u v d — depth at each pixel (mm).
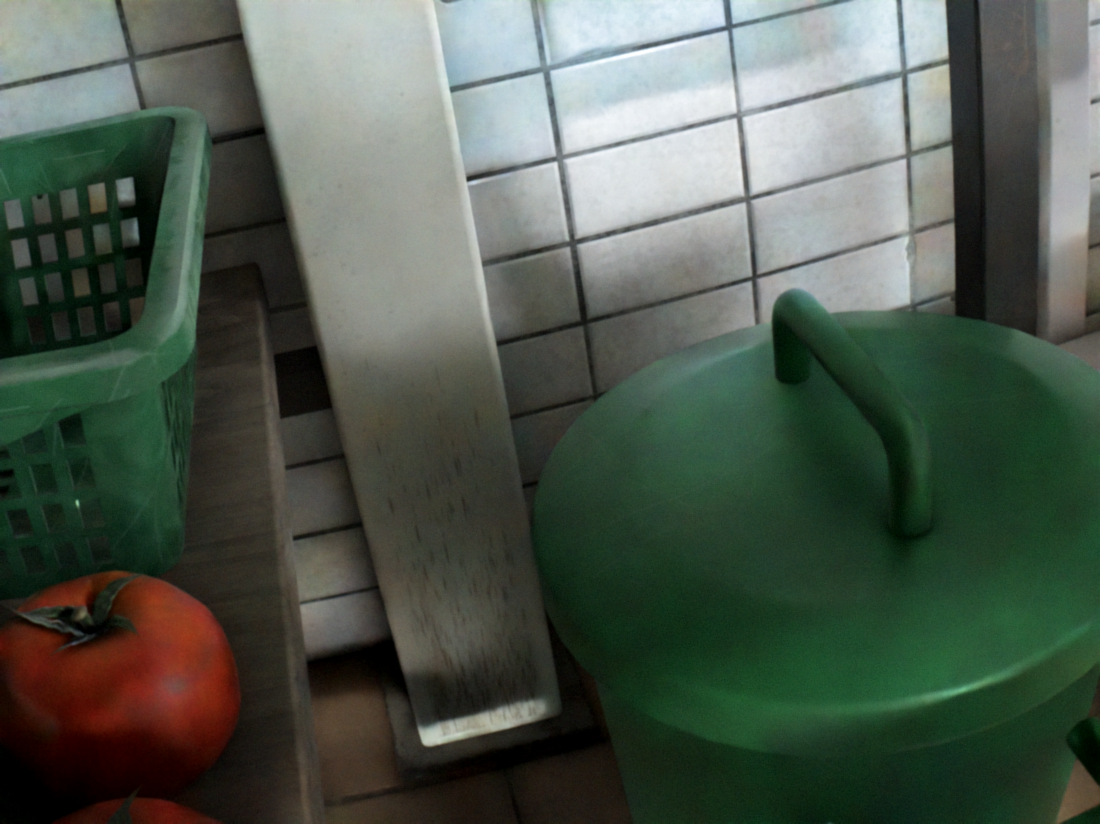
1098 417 418
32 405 359
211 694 308
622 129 691
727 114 698
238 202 670
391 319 588
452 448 610
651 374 517
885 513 392
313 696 723
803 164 713
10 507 390
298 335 694
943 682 331
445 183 575
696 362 511
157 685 299
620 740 431
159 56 645
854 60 702
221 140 661
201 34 646
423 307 589
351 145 565
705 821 397
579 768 635
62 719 291
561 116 684
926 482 373
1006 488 389
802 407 458
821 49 697
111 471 388
